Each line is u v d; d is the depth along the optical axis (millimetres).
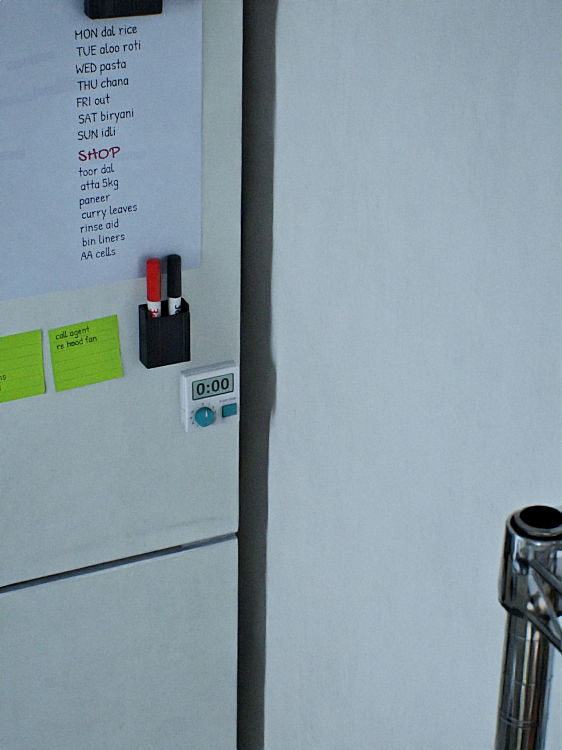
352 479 1949
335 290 1902
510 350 1601
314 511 2057
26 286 1903
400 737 1958
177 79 1876
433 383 1742
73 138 1855
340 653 2064
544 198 1506
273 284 2046
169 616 2169
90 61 1827
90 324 1955
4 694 2115
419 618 1863
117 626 2142
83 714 2177
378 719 2002
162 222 1939
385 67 1714
